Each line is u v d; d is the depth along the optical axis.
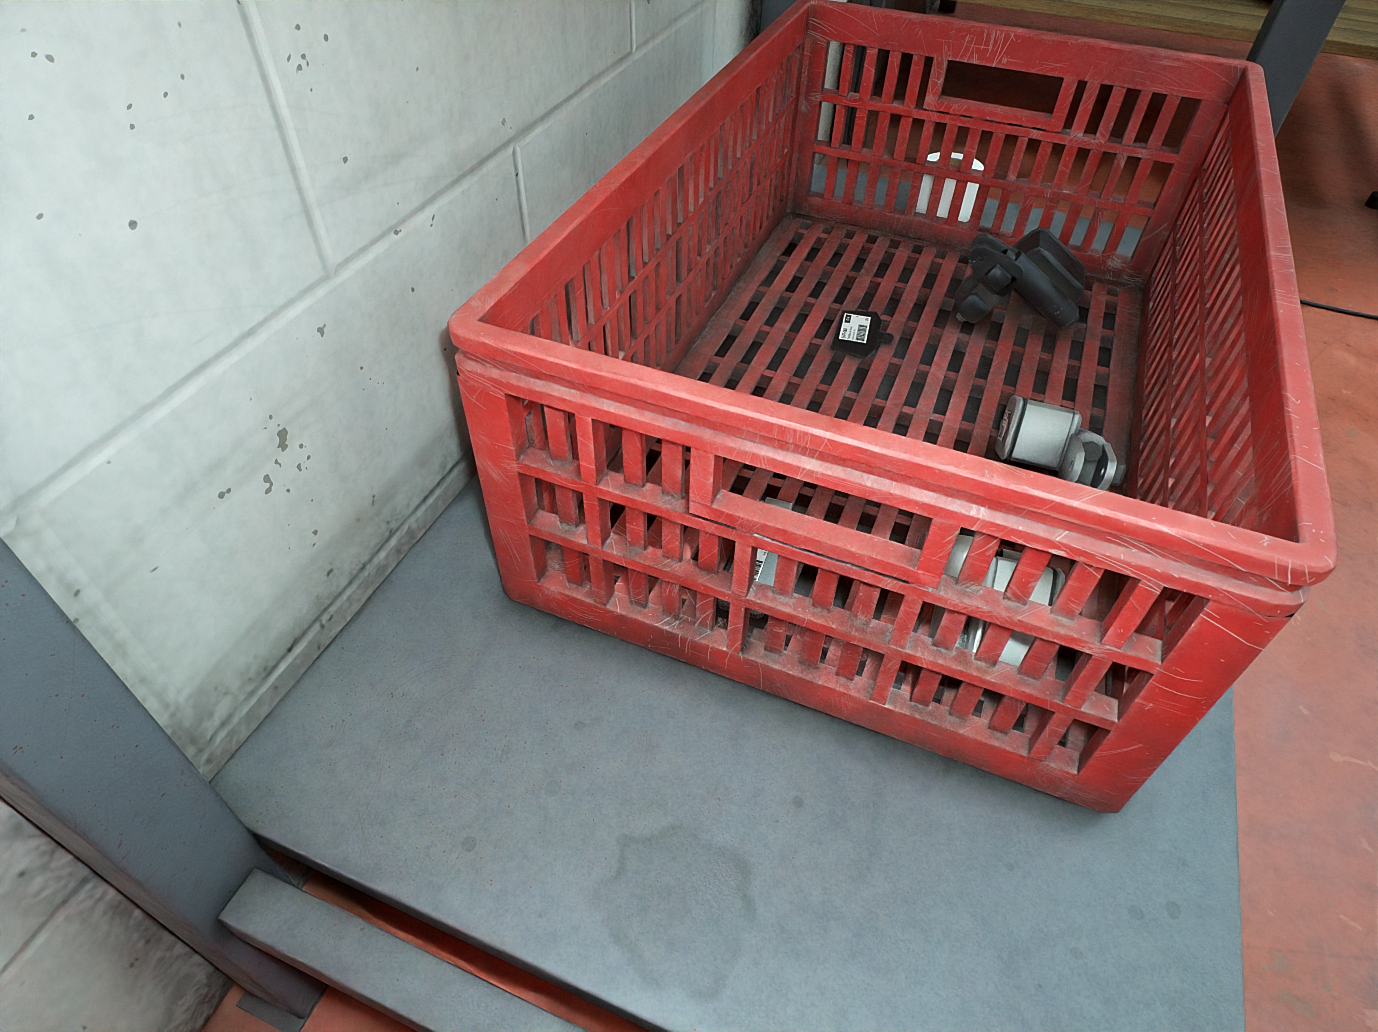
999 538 0.379
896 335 0.776
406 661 0.541
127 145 0.349
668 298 0.670
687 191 0.639
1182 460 0.528
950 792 0.488
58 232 0.334
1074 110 1.711
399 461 0.592
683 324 0.721
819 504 0.625
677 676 0.538
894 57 0.792
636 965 0.422
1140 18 1.286
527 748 0.501
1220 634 0.356
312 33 0.418
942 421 0.695
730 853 0.461
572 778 0.489
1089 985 0.420
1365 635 0.821
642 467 0.440
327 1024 0.576
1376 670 0.793
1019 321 0.812
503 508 0.498
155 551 0.422
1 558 0.288
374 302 0.519
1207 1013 0.413
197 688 0.476
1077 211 0.821
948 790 0.489
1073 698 0.419
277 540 0.501
